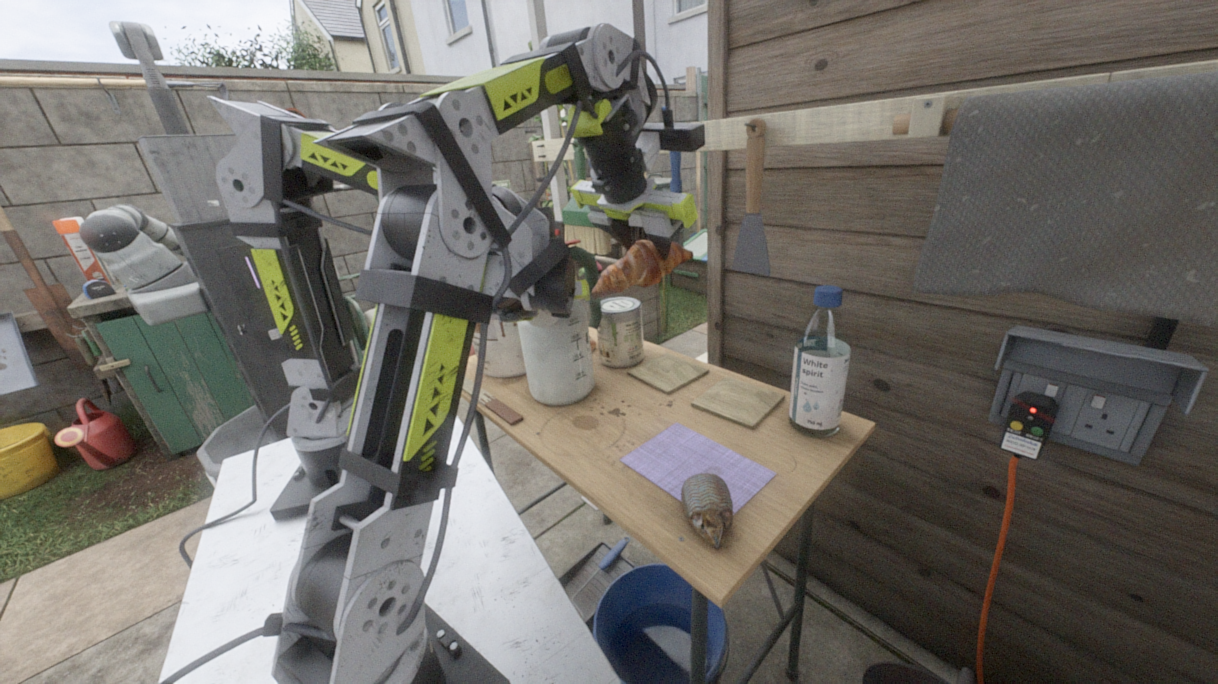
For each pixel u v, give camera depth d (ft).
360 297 0.996
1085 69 1.923
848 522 3.562
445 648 1.241
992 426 2.601
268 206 1.481
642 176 1.714
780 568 4.157
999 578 2.846
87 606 4.374
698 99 14.554
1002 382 2.346
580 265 10.076
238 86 7.256
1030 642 2.831
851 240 2.858
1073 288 1.440
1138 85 1.214
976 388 2.601
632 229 2.994
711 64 3.128
